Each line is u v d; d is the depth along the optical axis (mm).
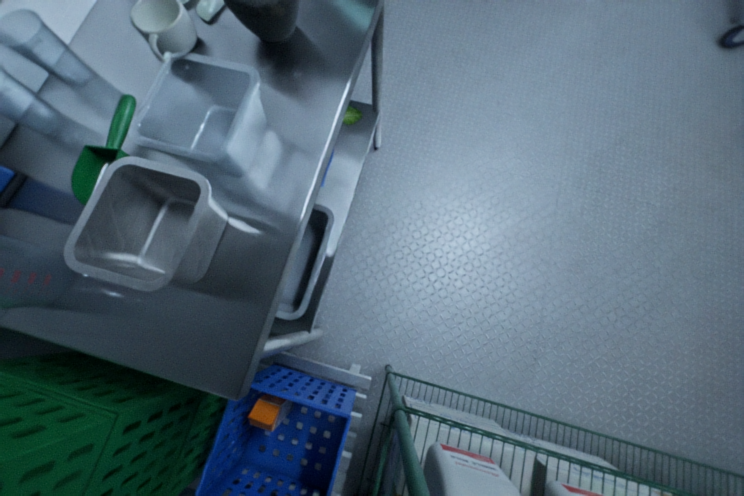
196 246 427
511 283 1327
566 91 1569
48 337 458
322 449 988
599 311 1292
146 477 639
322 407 766
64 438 425
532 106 1550
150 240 493
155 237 494
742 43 1570
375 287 1332
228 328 458
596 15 1690
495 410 1203
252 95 562
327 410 763
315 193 536
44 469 488
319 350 1269
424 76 1606
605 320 1282
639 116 1526
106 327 461
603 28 1667
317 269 924
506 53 1635
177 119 551
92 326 461
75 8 593
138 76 576
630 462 1152
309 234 1084
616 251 1356
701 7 1694
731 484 1129
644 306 1294
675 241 1363
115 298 471
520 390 1220
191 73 576
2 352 650
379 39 893
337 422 1002
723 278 1319
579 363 1242
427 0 1736
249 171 523
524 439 944
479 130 1520
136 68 581
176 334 457
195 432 796
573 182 1442
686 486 1130
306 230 1088
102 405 520
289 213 502
